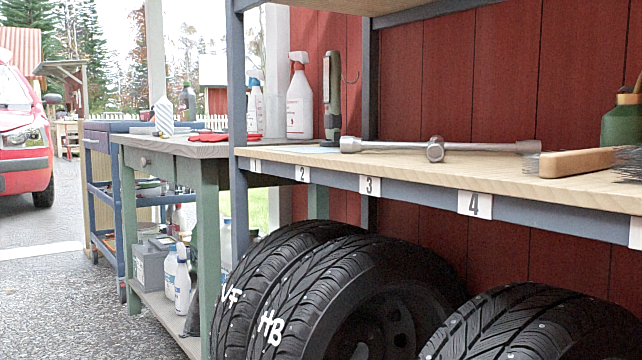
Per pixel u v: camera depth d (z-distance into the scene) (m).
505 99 1.078
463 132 1.180
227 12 1.144
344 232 1.177
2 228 3.924
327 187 1.523
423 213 1.311
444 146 0.908
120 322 2.112
